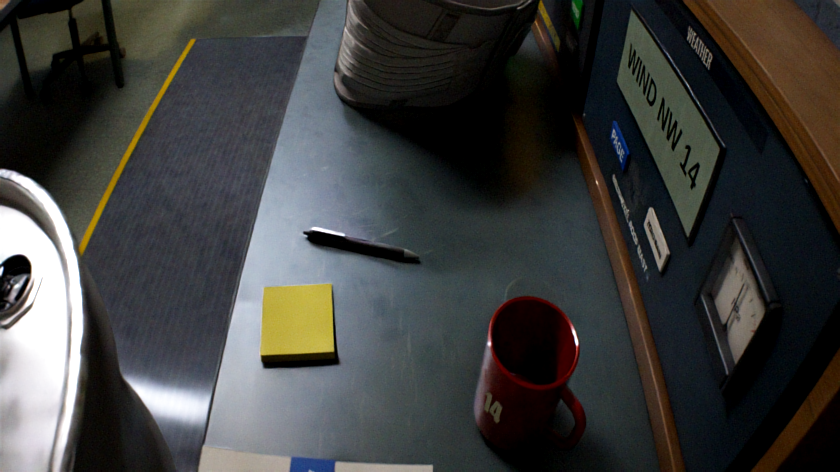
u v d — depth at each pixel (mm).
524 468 451
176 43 2636
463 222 656
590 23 714
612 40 633
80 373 363
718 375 354
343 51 776
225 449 434
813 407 231
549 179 718
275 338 522
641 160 554
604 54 664
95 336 454
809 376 267
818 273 249
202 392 1342
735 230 344
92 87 2364
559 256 624
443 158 736
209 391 1347
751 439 311
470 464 454
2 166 1946
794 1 477
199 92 2300
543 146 768
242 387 495
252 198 1847
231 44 2605
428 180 704
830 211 230
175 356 1408
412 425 479
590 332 552
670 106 475
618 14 609
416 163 726
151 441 613
